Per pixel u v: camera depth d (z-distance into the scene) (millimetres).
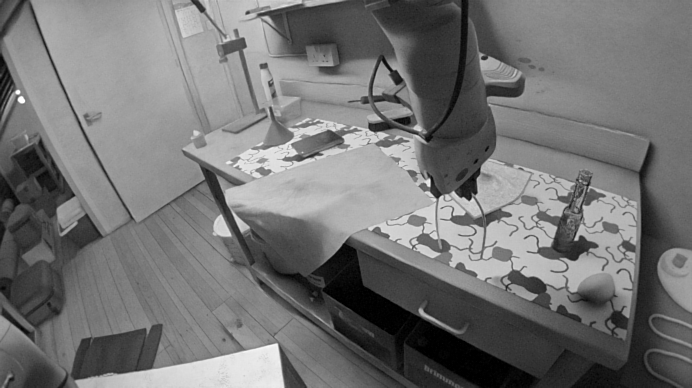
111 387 400
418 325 906
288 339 1398
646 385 367
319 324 1322
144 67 2111
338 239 661
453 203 662
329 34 1140
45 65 1623
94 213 2235
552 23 627
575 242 506
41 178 3160
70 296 1783
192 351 1384
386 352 985
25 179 2933
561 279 451
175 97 2401
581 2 550
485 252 535
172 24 2196
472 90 246
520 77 263
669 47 456
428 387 923
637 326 459
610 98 618
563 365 457
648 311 474
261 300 1614
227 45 1101
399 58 239
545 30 648
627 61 544
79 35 1644
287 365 465
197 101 2611
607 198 580
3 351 149
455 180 357
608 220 529
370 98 343
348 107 1260
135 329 1519
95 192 2202
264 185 848
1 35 1308
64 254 2225
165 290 1764
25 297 1502
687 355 371
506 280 477
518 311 427
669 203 608
